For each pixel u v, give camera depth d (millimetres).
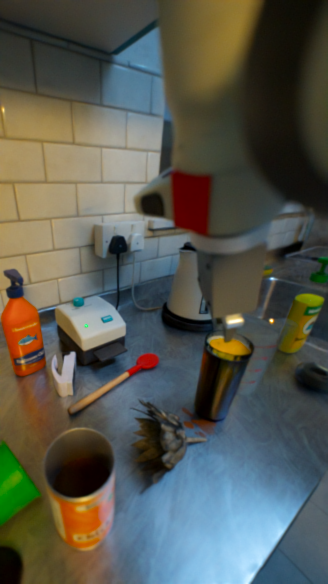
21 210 542
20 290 443
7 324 451
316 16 53
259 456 360
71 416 426
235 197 167
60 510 233
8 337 466
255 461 354
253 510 300
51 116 502
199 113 145
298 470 342
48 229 593
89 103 533
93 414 429
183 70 134
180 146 171
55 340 638
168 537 278
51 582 247
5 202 519
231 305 259
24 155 503
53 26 425
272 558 927
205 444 378
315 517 1041
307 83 59
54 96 493
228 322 274
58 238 615
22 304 455
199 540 275
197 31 120
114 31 440
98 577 250
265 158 84
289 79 62
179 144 172
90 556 264
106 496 237
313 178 72
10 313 448
